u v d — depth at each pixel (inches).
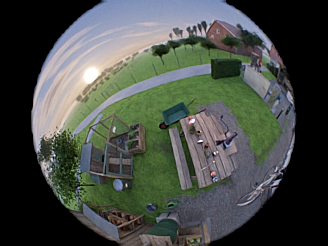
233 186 43.93
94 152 72.76
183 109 107.88
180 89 163.81
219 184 53.54
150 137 116.54
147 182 78.30
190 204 49.85
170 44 382.48
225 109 103.85
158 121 129.89
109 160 91.63
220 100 116.51
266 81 52.00
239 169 52.40
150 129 125.18
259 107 76.89
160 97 166.46
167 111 109.37
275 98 39.63
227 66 123.72
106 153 62.21
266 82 53.04
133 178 82.72
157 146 104.95
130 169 93.54
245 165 50.79
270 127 48.76
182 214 43.10
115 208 50.34
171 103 145.72
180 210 47.48
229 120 91.94
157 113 141.13
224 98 116.08
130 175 80.64
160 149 101.21
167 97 159.59
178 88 168.01
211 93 131.89
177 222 31.58
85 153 68.26
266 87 57.94
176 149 78.10
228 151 55.20
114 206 56.20
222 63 119.49
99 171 67.24
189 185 53.33
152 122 132.40
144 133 120.76
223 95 120.50
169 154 93.90
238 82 127.77
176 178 74.02
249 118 78.83
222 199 39.99
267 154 36.06
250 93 99.95
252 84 98.77
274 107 53.22
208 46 289.96
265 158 35.83
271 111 56.88
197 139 66.05
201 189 57.81
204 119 75.03
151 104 161.34
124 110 181.57
